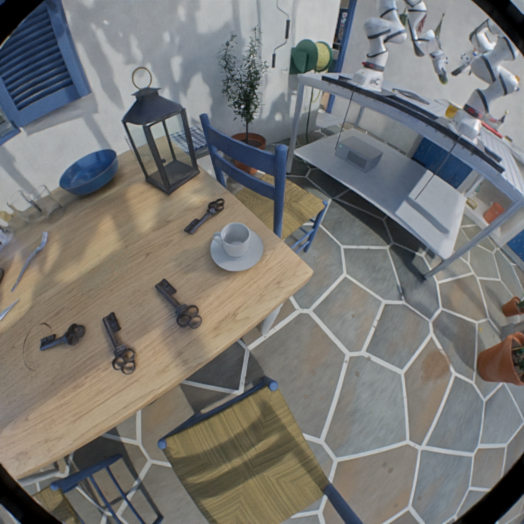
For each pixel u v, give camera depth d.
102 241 0.431
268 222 0.866
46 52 0.459
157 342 0.316
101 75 0.782
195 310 0.352
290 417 0.478
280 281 0.390
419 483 0.554
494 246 1.463
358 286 1.199
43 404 0.224
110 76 0.820
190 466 0.390
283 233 0.837
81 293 0.354
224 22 0.943
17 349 0.267
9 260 0.385
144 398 0.263
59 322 0.315
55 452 0.182
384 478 0.607
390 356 0.959
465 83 1.250
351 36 1.851
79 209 0.494
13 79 0.433
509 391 0.727
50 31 0.401
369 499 0.553
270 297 0.371
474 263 1.326
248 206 0.916
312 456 0.416
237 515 0.318
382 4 0.543
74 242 0.427
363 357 0.963
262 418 0.474
